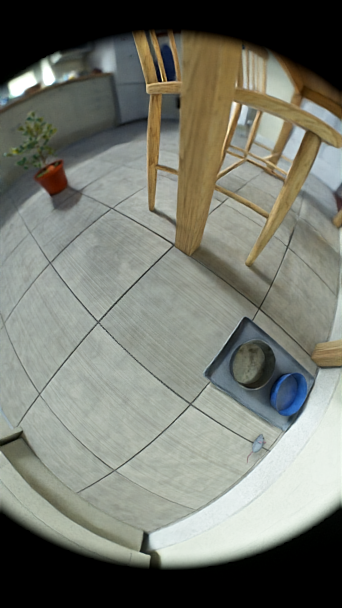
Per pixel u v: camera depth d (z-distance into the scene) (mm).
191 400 350
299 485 99
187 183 260
